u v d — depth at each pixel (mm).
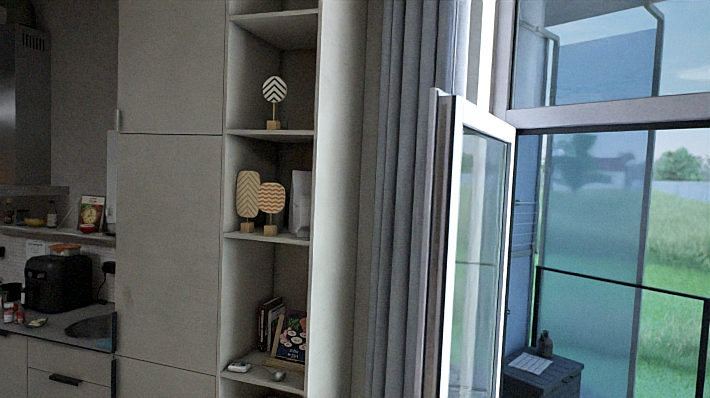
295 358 2090
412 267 1955
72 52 2992
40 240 3145
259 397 2367
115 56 2878
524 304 3556
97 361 2235
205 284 2010
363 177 2382
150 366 2130
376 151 2354
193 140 1999
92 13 2924
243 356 2191
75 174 3029
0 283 3038
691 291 10286
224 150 1950
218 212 1973
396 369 2031
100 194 2966
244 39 2035
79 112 2994
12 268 3250
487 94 1971
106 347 2221
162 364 2115
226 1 1916
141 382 2151
